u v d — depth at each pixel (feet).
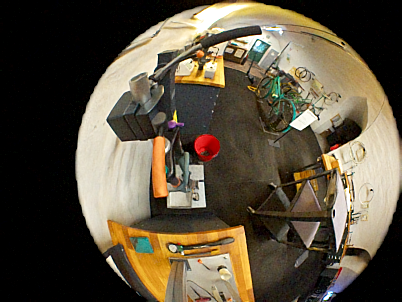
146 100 0.252
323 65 4.702
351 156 6.329
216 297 0.449
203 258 0.883
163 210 2.863
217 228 1.475
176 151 1.102
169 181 0.707
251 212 3.932
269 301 1.977
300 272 3.784
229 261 0.981
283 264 3.740
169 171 0.641
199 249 0.948
